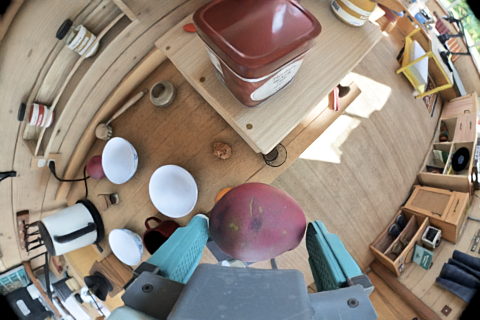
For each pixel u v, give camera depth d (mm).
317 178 1248
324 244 85
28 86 113
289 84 190
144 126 399
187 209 348
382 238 1150
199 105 390
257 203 115
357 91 366
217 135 387
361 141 1223
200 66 198
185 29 193
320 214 1243
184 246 89
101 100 343
